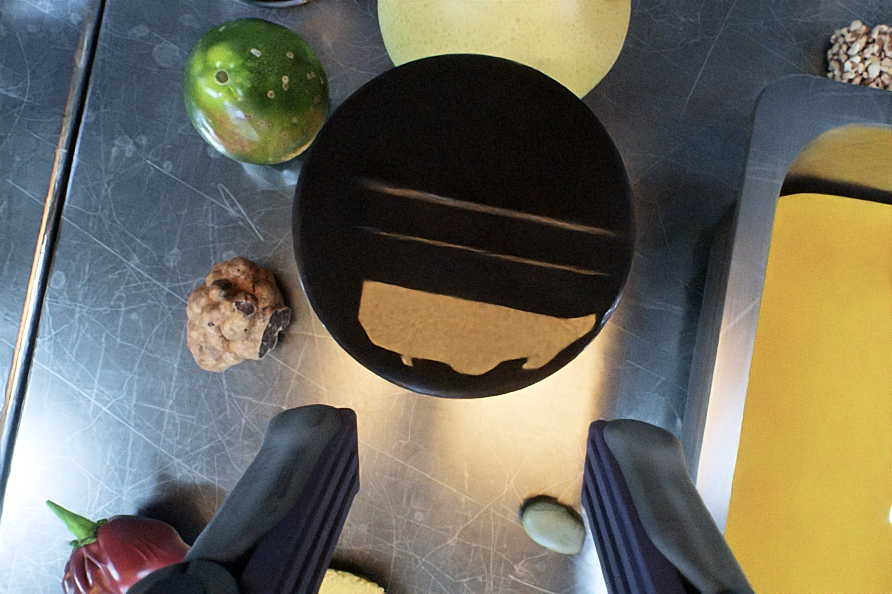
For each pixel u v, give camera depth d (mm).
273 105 195
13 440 239
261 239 240
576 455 242
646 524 69
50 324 236
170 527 222
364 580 227
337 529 83
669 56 247
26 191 237
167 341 237
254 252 239
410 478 240
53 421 235
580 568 241
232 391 238
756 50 249
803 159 206
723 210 247
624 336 244
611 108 246
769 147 181
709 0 249
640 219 245
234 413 238
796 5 250
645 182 246
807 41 250
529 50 172
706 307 228
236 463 237
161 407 237
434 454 240
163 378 237
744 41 249
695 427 218
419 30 180
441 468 240
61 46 238
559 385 243
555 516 231
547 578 241
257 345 216
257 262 239
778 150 181
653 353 244
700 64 248
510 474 241
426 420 240
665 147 246
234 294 213
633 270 245
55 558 234
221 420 237
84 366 236
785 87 182
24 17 238
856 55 237
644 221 245
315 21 242
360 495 239
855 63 235
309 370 239
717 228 233
